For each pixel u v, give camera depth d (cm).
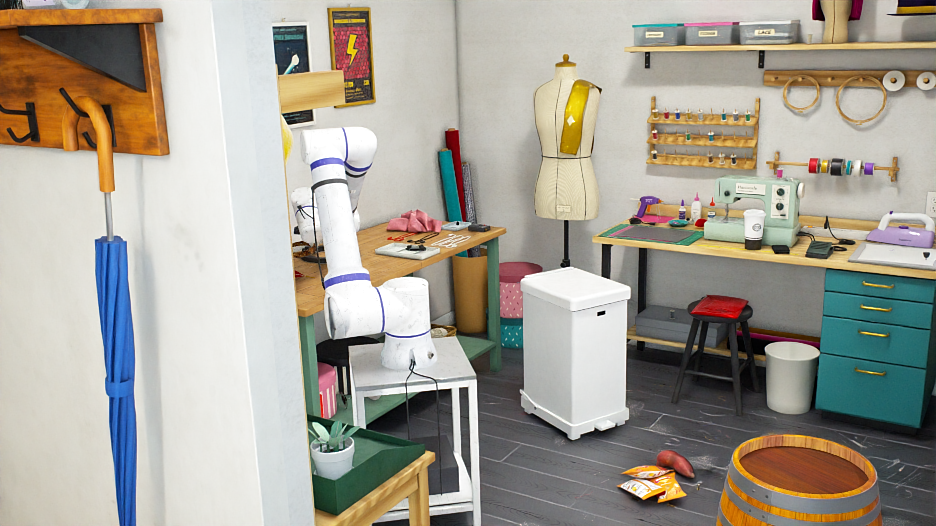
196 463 153.9
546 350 397.1
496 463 374.2
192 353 147.4
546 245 518.9
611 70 472.7
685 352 420.8
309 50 413.7
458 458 347.4
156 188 142.3
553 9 481.9
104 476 170.2
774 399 413.2
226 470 150.0
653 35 435.6
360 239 440.2
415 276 509.9
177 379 151.1
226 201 134.5
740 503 247.0
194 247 140.8
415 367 310.9
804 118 427.3
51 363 170.6
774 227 403.9
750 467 256.7
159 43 134.1
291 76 150.3
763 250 399.0
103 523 174.4
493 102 515.0
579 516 332.4
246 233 137.5
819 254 382.4
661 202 475.4
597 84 478.7
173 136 137.3
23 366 176.3
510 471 367.2
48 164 156.1
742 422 404.0
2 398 183.5
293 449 152.4
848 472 252.1
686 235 429.0
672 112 460.7
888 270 367.0
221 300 140.4
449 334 455.5
